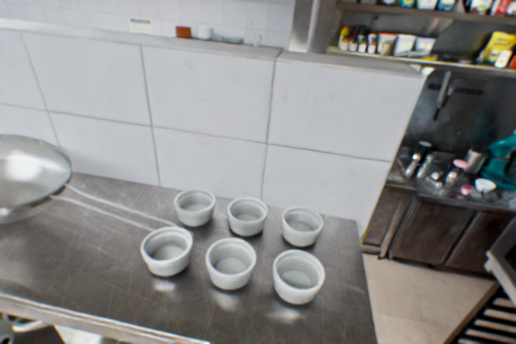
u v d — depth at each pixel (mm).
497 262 1585
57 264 367
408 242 2450
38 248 387
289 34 2406
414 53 2074
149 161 512
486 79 2320
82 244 399
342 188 470
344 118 407
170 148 489
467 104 2445
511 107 2397
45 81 463
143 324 310
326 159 447
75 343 494
